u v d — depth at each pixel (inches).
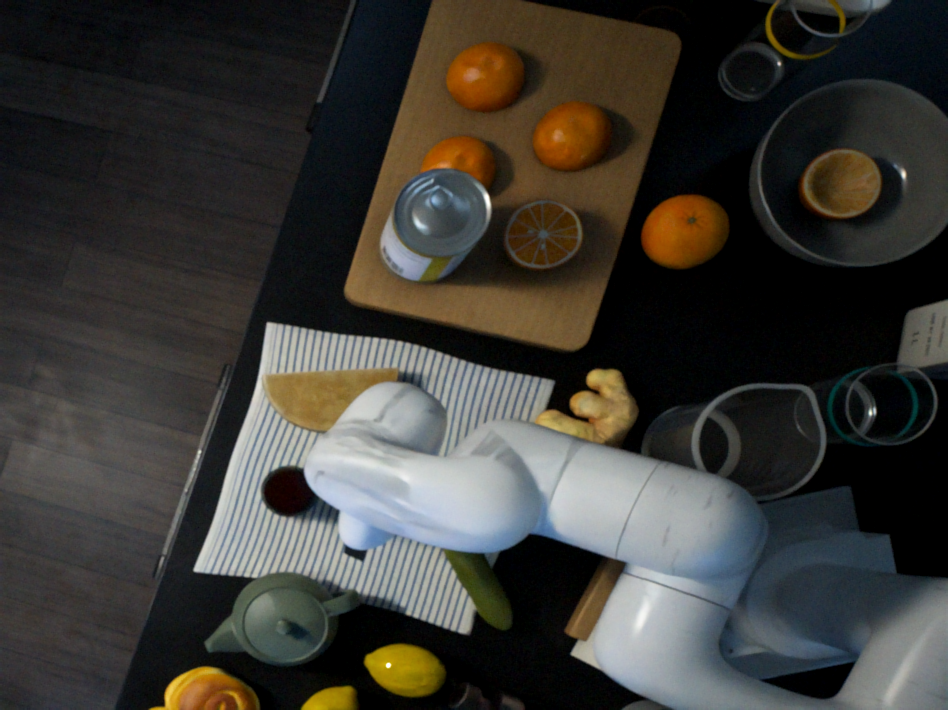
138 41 71.08
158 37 70.82
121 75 71.54
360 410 26.15
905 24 31.78
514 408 35.32
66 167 72.91
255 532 37.35
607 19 32.67
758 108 32.92
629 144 33.00
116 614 75.81
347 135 35.34
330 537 36.91
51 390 74.85
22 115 73.05
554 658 36.04
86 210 73.00
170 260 72.37
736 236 33.50
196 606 38.05
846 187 31.79
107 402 74.24
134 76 71.40
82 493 75.27
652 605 24.32
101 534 75.36
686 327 34.10
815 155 32.42
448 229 30.16
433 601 36.50
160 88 71.18
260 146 70.46
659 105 32.69
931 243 32.41
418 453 24.17
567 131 32.09
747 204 33.33
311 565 37.11
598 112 32.00
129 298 73.16
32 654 77.26
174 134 71.37
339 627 37.23
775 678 34.79
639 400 34.63
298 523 37.05
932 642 23.53
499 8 33.22
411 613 36.68
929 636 23.61
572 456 23.02
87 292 73.63
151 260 72.60
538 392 35.12
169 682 38.54
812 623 28.82
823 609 28.10
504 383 35.29
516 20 33.17
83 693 76.90
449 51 33.65
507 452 23.44
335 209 35.69
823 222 32.63
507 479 22.89
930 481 33.22
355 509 25.71
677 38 32.36
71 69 72.09
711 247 31.44
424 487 23.57
